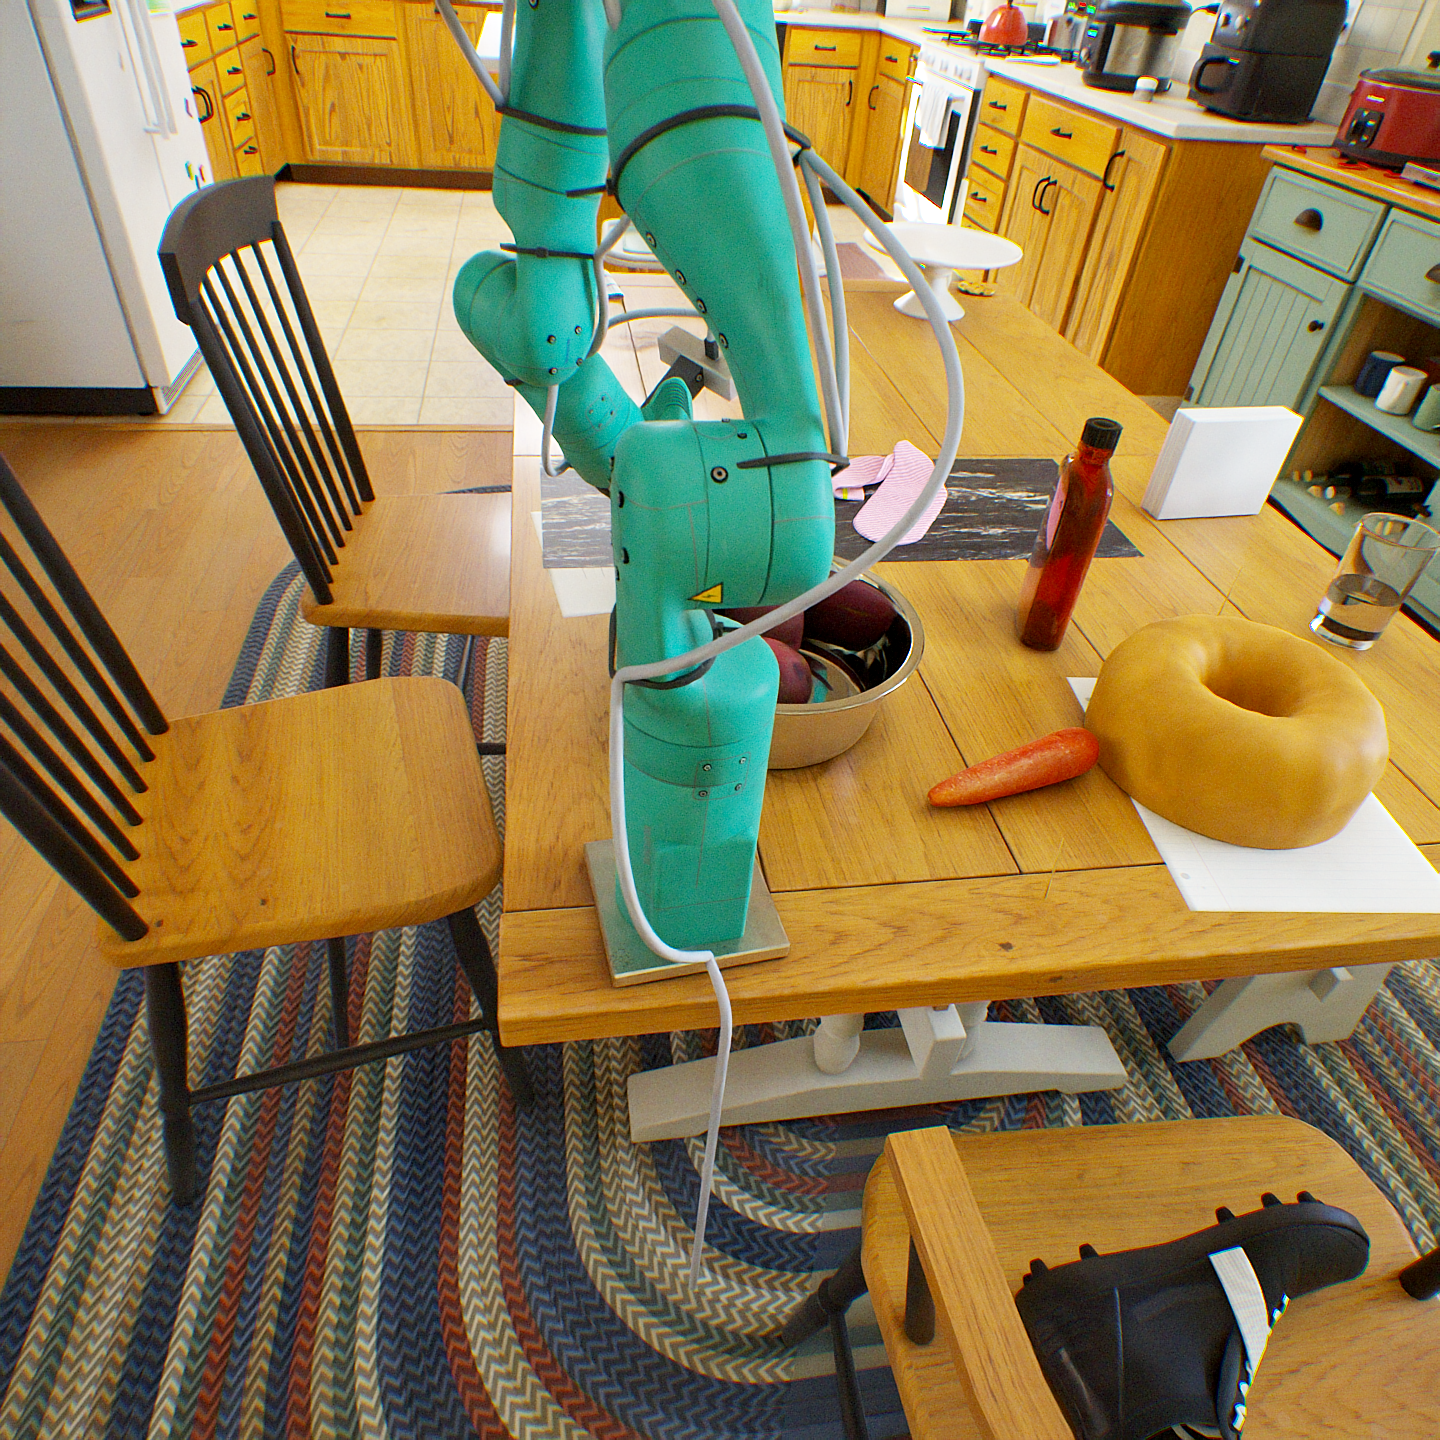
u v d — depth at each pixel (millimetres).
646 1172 1287
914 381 1495
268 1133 1294
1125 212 3119
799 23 5146
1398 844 772
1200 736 738
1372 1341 767
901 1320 756
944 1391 721
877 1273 783
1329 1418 725
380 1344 1116
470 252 4547
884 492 1181
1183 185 2955
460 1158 1287
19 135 2448
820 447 457
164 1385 1072
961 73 4182
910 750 821
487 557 1585
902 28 4885
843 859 720
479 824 1129
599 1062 1405
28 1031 1388
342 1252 1188
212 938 990
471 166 5350
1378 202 2368
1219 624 836
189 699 1967
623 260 1889
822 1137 1342
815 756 780
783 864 712
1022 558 1088
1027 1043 1391
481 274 668
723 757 531
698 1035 1451
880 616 853
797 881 700
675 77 456
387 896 1040
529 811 736
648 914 619
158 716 1200
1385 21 2847
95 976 1464
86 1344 1098
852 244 5101
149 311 2749
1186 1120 904
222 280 1310
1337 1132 1401
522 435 1249
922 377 1511
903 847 733
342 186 5365
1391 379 2450
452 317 3837
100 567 2312
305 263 4246
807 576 468
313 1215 1220
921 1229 581
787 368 461
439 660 2113
